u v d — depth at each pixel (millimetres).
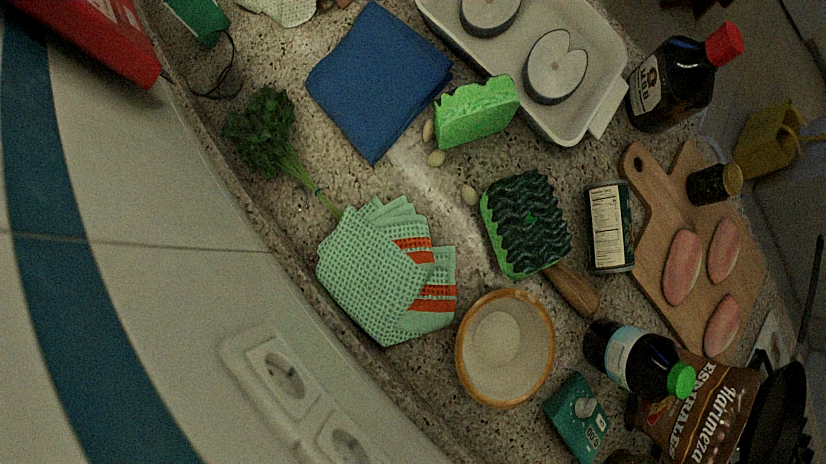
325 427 222
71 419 66
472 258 456
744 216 462
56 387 66
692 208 446
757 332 445
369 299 414
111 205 165
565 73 446
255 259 348
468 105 364
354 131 442
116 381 101
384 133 442
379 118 446
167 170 276
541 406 440
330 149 467
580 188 464
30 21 118
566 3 453
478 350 429
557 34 451
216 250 282
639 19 1450
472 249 457
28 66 110
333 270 426
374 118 445
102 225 147
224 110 472
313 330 356
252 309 272
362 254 425
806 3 1236
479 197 462
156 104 337
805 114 1439
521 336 428
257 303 287
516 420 439
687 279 426
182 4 365
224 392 170
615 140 470
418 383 443
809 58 1489
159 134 302
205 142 417
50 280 87
